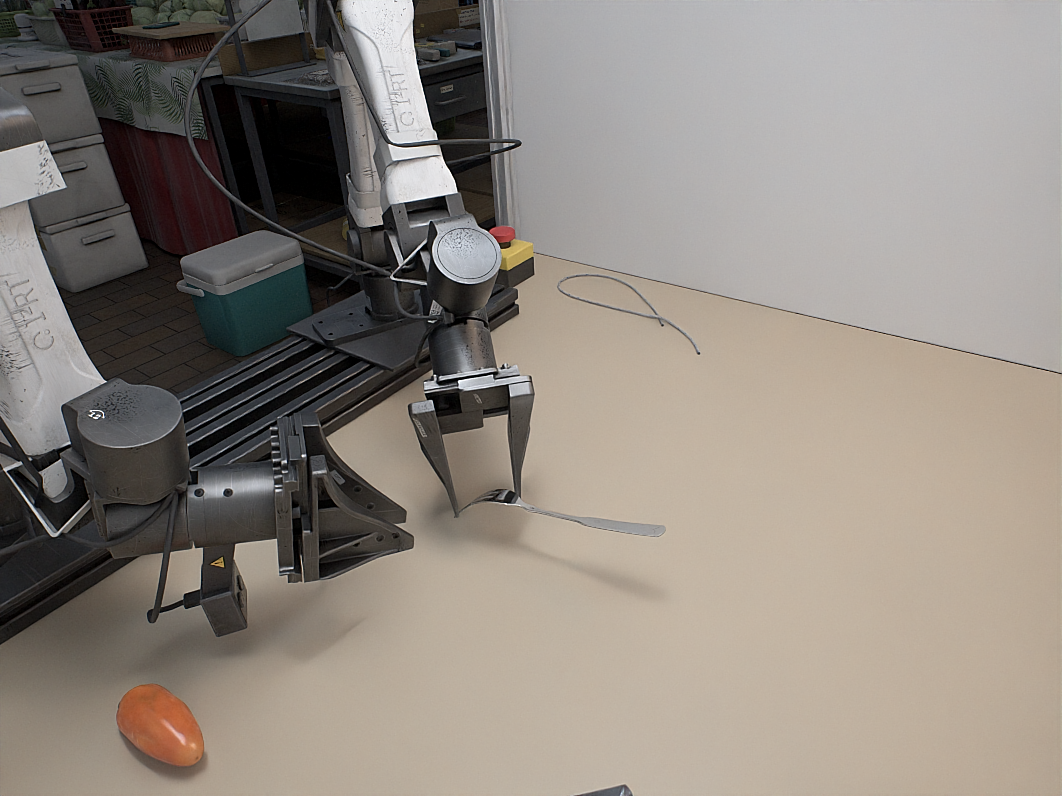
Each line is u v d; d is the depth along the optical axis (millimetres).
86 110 3168
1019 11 756
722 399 870
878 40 838
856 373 904
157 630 621
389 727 536
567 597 629
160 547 508
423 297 680
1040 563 638
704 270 1098
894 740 511
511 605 624
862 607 606
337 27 639
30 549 644
